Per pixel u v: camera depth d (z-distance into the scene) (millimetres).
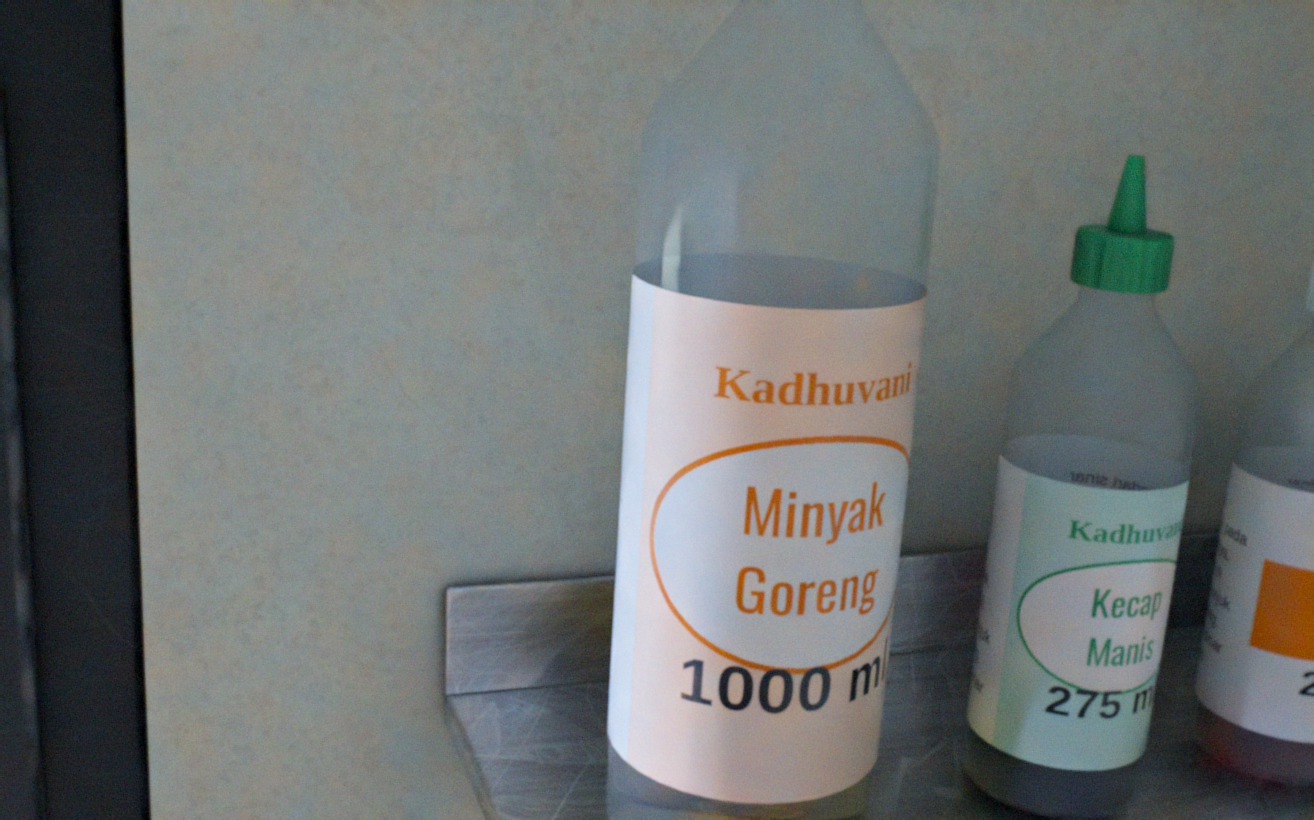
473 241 488
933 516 571
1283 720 483
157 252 459
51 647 556
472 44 471
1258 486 478
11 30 498
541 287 499
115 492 548
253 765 513
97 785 576
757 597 391
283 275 472
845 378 379
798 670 398
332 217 472
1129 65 546
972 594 579
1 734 537
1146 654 451
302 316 477
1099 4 536
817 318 373
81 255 523
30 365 528
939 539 575
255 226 466
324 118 463
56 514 544
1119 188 437
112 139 516
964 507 575
